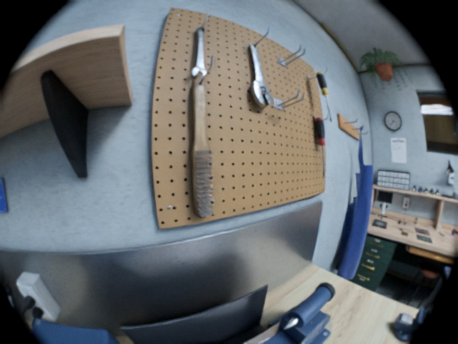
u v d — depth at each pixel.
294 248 0.479
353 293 0.323
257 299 0.279
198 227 0.315
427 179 0.538
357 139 0.790
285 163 0.382
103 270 0.211
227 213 0.316
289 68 0.364
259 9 0.308
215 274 0.335
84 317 0.171
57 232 0.169
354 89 0.842
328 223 0.634
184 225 0.300
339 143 0.615
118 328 0.218
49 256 0.144
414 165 0.697
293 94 0.377
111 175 0.224
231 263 0.353
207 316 0.221
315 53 0.491
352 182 0.786
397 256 0.830
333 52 0.636
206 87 0.259
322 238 0.626
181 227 0.298
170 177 0.254
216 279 0.339
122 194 0.237
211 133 0.278
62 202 0.175
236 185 0.318
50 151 0.150
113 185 0.227
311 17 0.513
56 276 0.148
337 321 0.243
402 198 0.875
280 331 0.222
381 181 1.064
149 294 0.261
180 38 0.211
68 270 0.168
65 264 0.166
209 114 0.271
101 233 0.221
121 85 0.146
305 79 0.407
